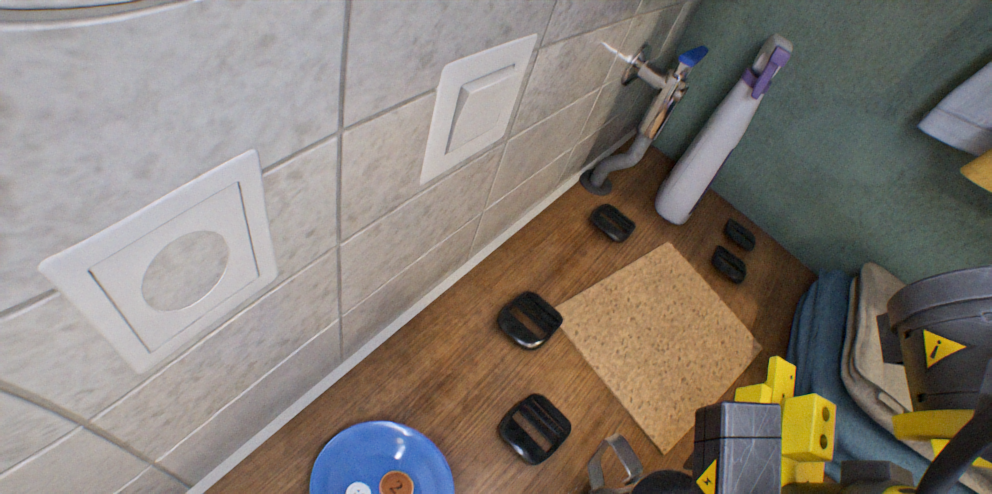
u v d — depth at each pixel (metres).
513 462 0.350
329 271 0.255
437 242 0.358
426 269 0.376
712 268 0.544
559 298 0.458
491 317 0.426
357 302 0.310
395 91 0.200
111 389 0.158
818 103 0.491
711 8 0.515
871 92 0.444
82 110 0.095
